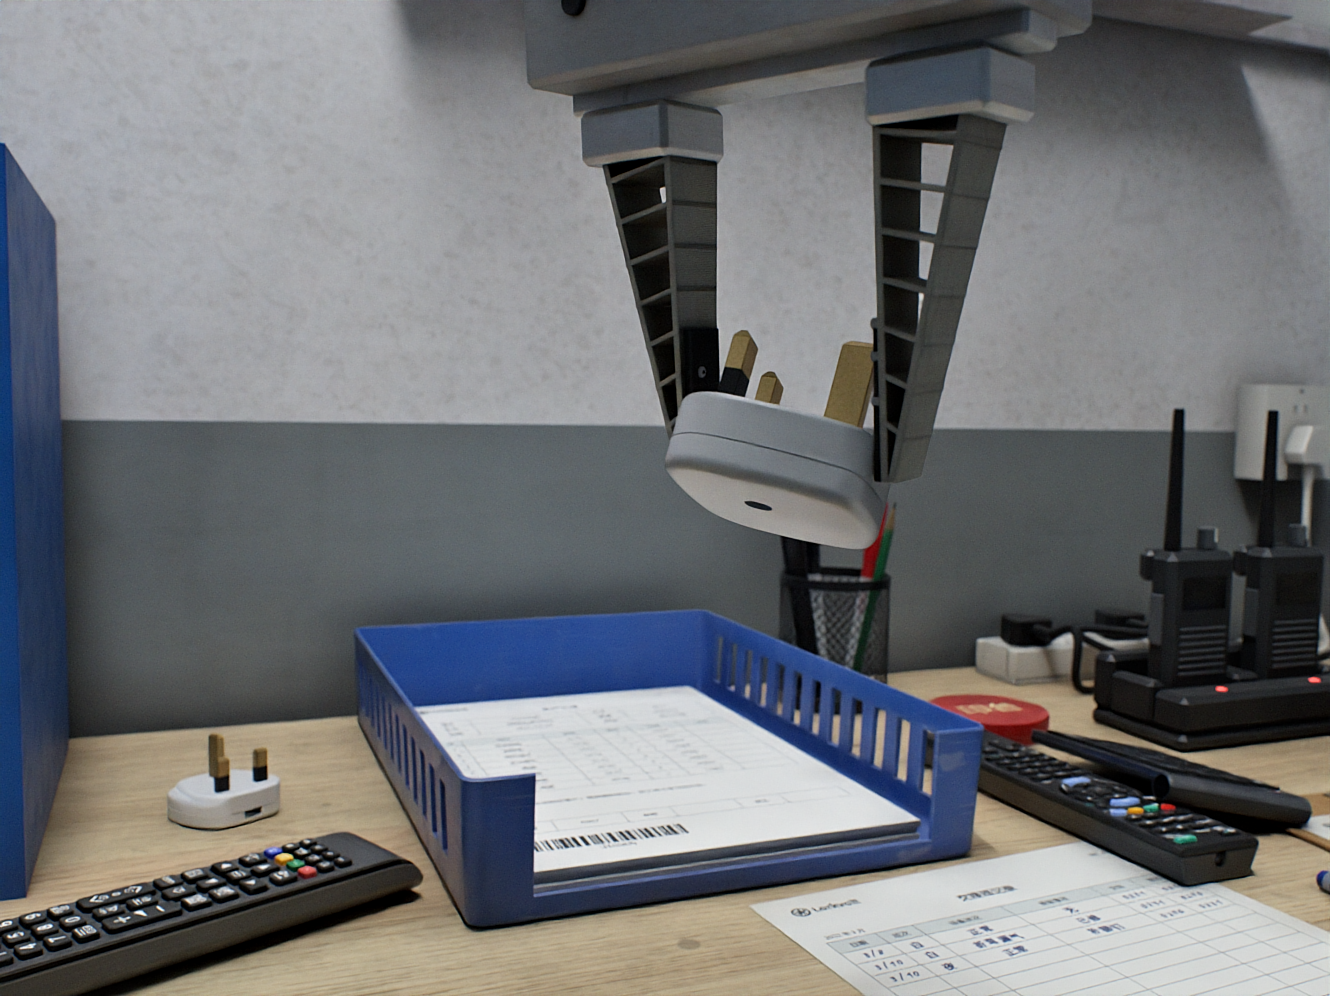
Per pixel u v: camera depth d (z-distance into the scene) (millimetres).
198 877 484
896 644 1003
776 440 243
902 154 241
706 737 739
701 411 248
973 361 1008
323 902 491
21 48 731
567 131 862
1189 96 1071
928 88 224
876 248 239
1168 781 607
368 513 831
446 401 845
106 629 775
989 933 501
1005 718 789
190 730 784
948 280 237
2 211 496
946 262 234
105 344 761
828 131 940
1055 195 1026
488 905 495
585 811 602
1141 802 615
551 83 270
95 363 760
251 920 469
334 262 809
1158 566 803
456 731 742
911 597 1004
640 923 506
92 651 773
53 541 666
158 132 763
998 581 1036
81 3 741
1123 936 501
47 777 615
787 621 869
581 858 540
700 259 277
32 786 550
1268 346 1131
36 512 585
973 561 1025
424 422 841
